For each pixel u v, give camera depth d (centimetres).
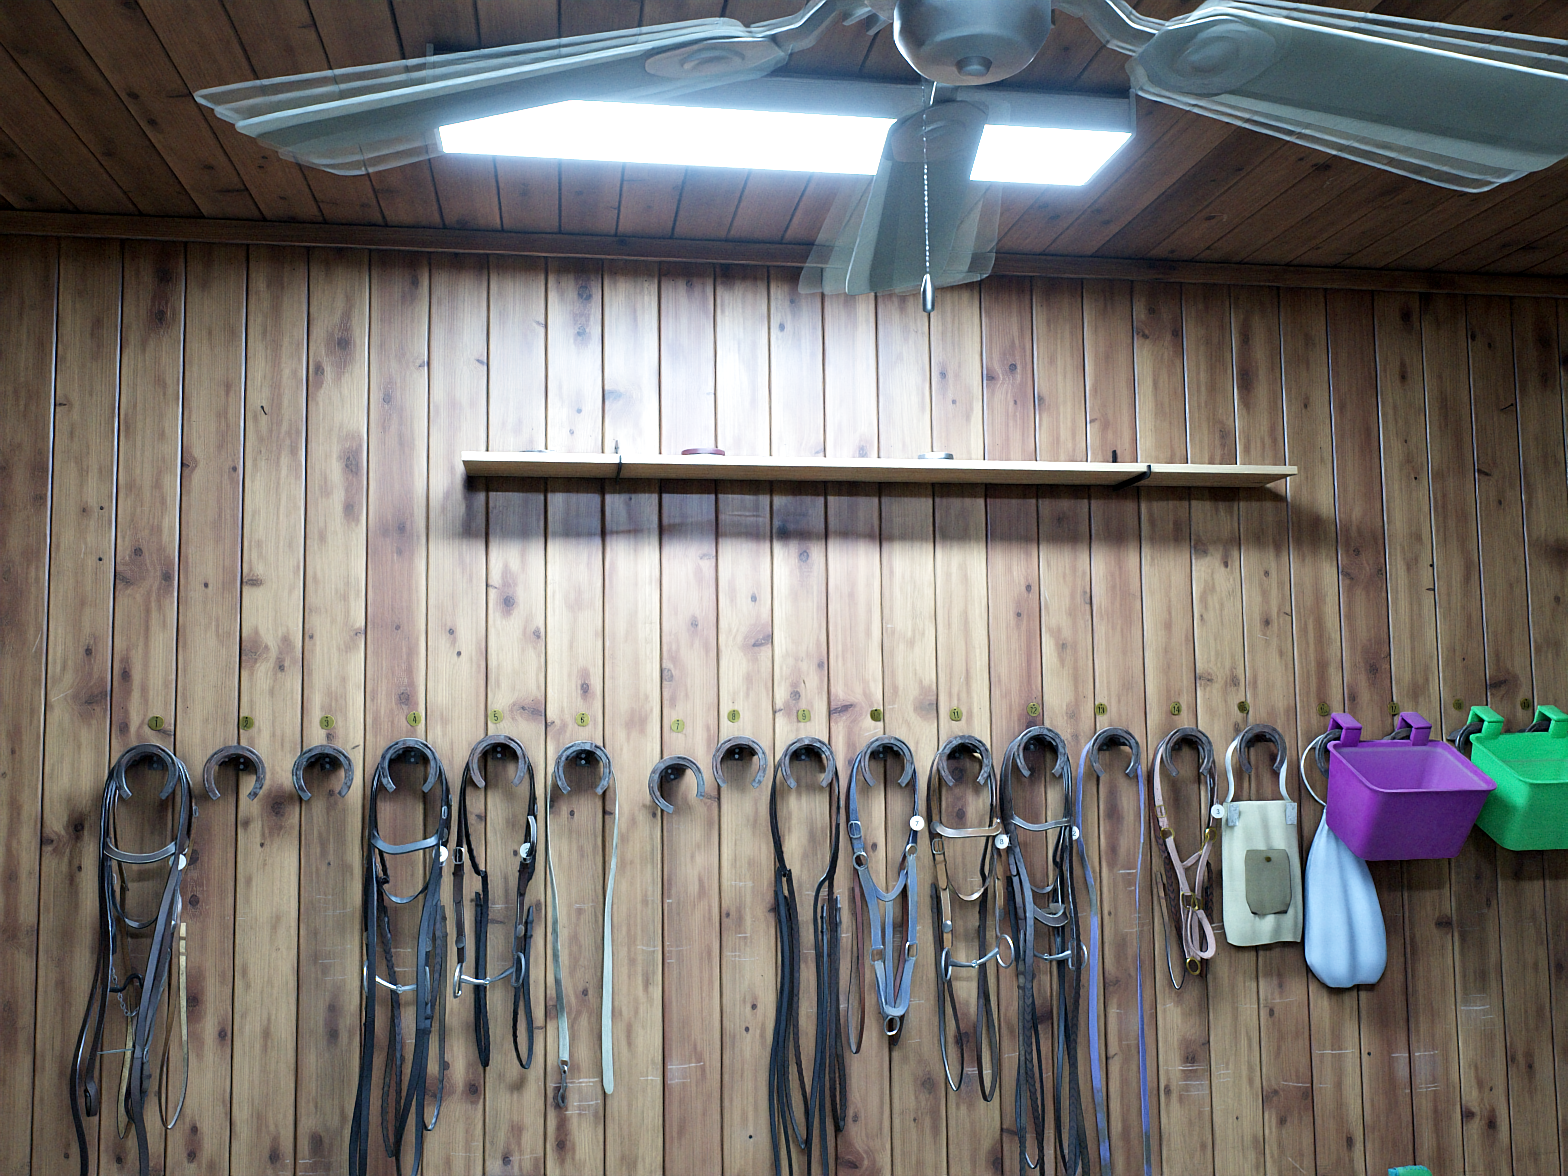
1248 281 342.2
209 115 251.4
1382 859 315.7
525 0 212.7
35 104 245.9
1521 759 335.8
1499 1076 337.4
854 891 311.9
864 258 173.1
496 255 313.6
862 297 327.1
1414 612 343.9
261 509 300.4
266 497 300.8
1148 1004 324.3
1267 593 338.0
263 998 292.2
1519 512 351.3
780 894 306.9
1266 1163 326.0
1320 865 329.9
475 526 307.7
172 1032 288.8
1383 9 218.9
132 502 296.2
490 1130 297.6
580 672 308.9
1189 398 338.8
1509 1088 337.9
